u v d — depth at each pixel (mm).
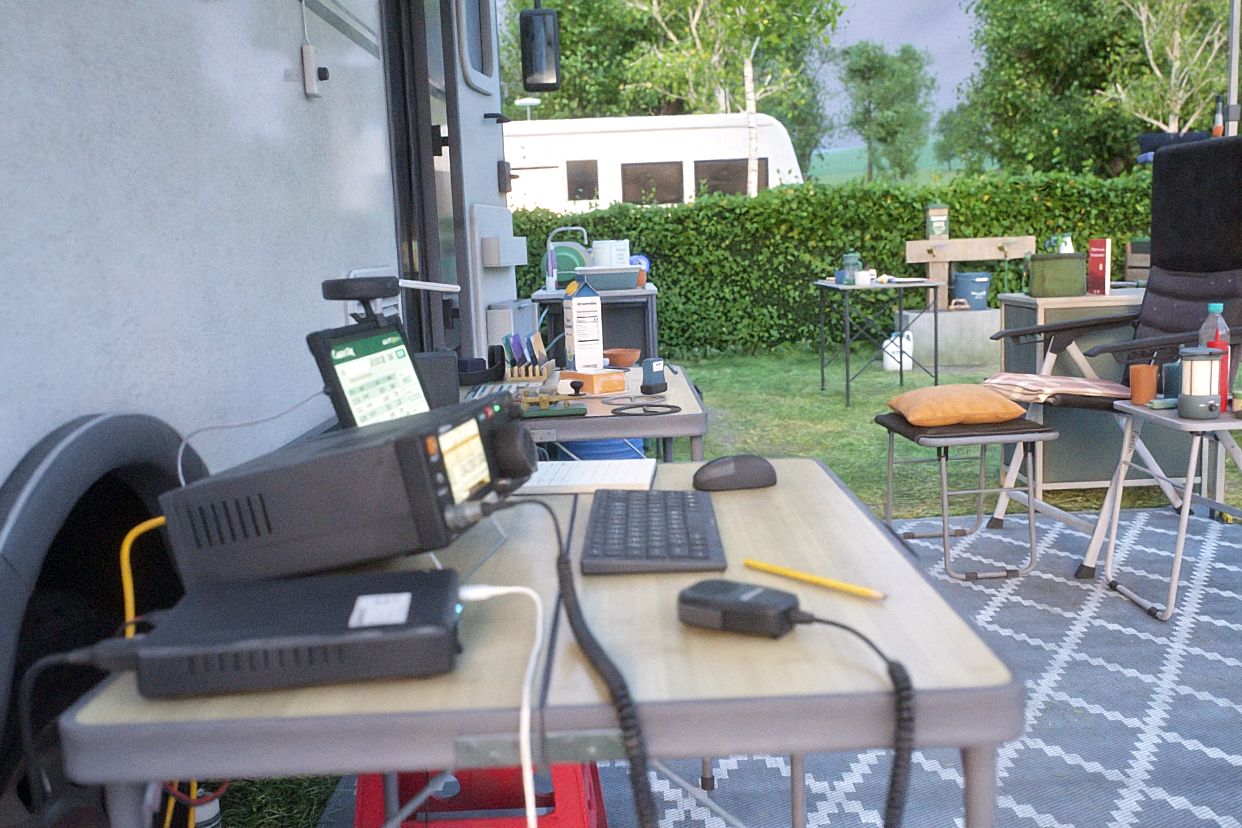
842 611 878
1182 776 2038
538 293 5224
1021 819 1919
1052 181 9016
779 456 5239
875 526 1129
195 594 855
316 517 936
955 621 844
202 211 1476
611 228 9043
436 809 1905
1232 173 3226
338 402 1223
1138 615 2890
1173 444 3995
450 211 3693
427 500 913
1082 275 3960
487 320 3522
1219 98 3974
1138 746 2167
